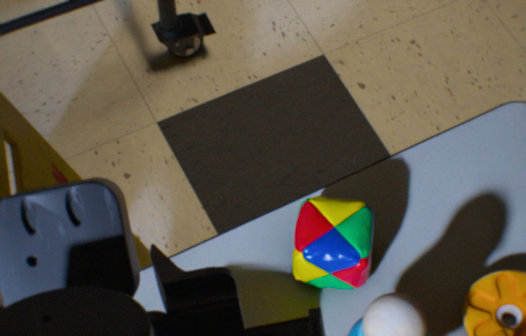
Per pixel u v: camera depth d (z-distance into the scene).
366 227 1.036
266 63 2.131
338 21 2.178
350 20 2.178
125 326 0.389
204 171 2.016
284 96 2.093
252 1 2.205
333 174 2.009
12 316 0.404
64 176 1.535
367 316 0.930
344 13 2.187
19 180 1.372
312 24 2.175
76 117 2.078
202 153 2.035
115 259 0.440
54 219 0.439
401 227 1.099
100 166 2.025
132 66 2.133
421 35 2.158
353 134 2.050
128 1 2.211
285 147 2.038
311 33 2.164
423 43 2.149
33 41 2.167
